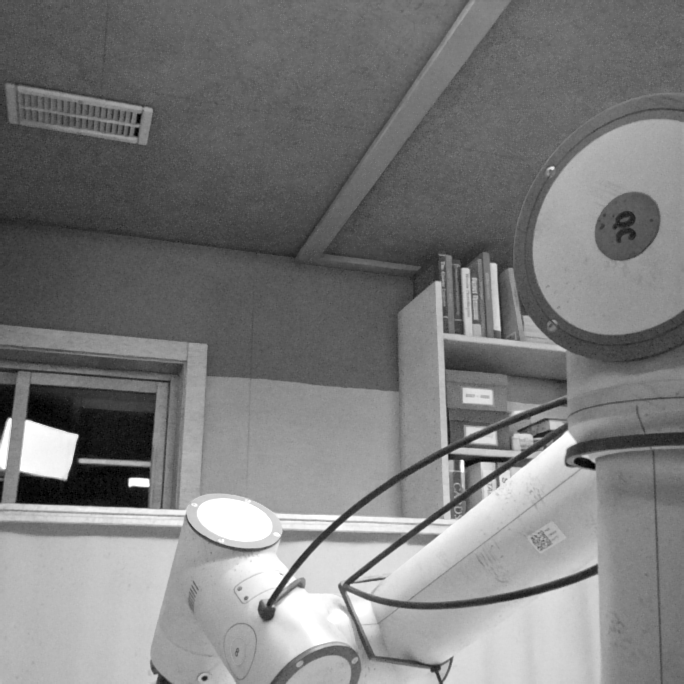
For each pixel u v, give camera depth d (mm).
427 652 605
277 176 2067
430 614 590
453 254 2530
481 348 2390
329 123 1839
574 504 522
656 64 1637
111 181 2091
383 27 1532
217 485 2274
